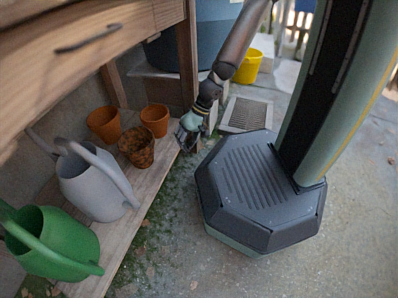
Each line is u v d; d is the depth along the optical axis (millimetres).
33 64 169
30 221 391
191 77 705
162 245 718
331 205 780
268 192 592
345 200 787
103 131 708
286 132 601
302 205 547
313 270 593
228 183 624
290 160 605
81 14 208
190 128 592
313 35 374
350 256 598
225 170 663
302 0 1704
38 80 183
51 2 141
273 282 587
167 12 421
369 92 288
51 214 355
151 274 633
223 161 691
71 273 357
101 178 444
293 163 589
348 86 318
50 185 649
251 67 1430
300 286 559
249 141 754
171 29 696
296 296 535
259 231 519
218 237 653
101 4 232
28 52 158
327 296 509
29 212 373
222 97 1292
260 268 631
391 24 186
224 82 548
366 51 250
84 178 411
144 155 614
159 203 855
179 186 915
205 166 696
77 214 568
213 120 1127
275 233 503
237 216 548
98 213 485
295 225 510
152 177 672
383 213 697
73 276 368
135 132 693
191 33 577
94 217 501
